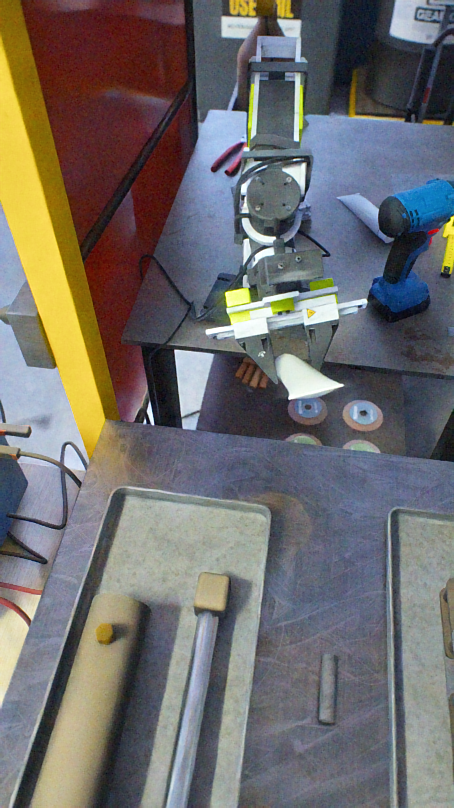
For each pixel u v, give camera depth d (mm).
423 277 1115
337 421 1689
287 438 1646
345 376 1801
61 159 813
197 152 1424
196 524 847
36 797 585
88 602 775
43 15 708
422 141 1453
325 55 2995
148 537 834
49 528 1046
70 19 772
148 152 1133
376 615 766
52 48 741
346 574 802
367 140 1457
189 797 613
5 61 568
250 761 662
